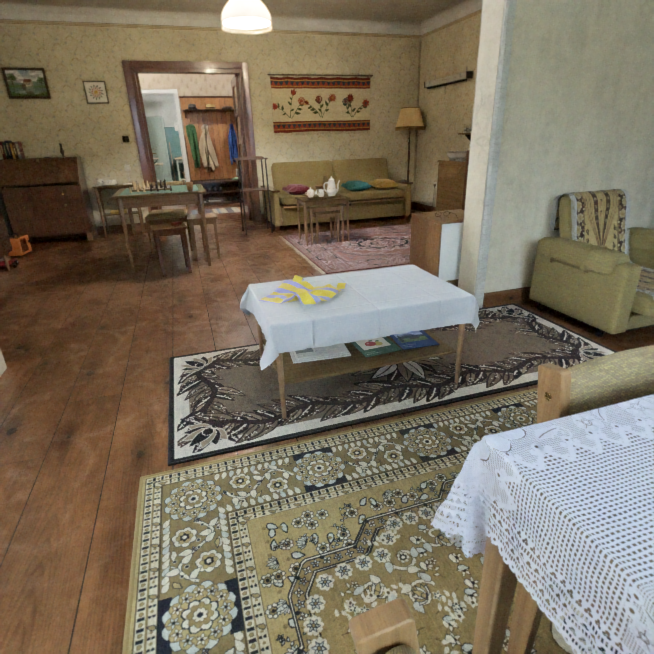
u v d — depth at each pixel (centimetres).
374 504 152.5
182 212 505.5
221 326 305.7
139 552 137.4
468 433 187.3
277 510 151.3
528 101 277.2
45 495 161.9
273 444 185.3
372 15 619.2
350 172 678.6
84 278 427.3
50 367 256.2
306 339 187.2
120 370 250.2
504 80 265.4
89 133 594.2
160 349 274.3
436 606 118.9
